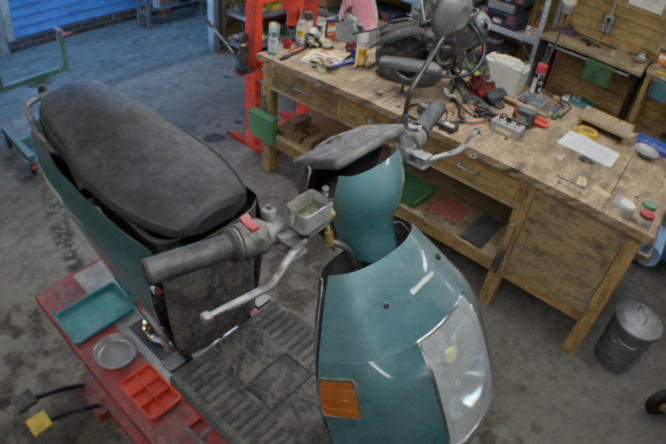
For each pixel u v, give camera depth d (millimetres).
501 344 2440
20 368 2030
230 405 1196
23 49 4940
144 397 1495
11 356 2070
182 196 1063
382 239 759
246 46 3098
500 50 4415
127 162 1137
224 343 1342
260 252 639
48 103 1300
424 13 3262
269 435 1144
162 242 1062
